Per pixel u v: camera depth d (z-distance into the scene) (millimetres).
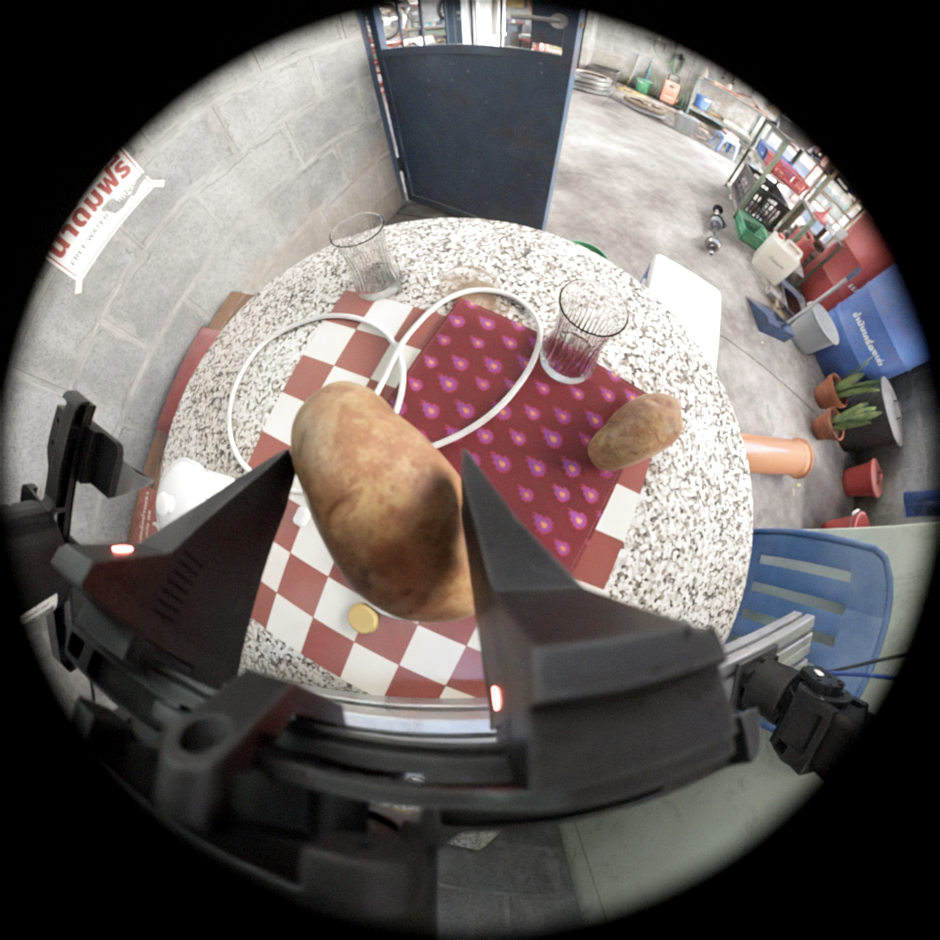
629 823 384
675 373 294
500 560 56
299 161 596
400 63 441
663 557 265
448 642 260
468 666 256
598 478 276
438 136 777
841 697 75
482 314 306
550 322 306
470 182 963
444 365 297
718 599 254
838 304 795
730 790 244
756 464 840
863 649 153
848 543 252
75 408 61
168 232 384
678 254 1156
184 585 52
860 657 152
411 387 295
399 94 600
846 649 185
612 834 391
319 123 529
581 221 1190
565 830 532
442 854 402
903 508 504
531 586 51
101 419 427
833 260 744
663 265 770
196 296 589
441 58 400
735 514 267
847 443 900
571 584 51
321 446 87
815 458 966
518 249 325
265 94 295
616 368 296
